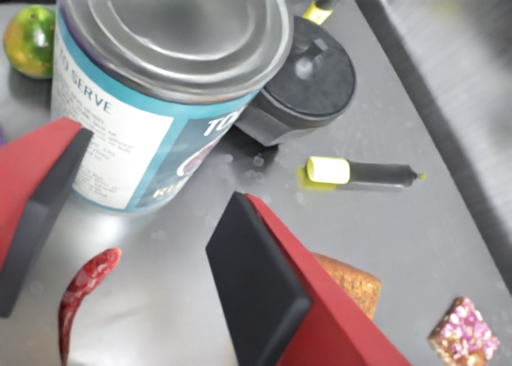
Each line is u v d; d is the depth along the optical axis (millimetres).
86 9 172
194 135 209
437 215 432
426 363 366
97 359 274
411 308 380
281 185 374
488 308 416
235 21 198
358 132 430
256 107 312
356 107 441
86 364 270
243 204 65
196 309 310
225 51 191
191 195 340
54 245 289
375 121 445
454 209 445
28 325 265
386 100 463
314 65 315
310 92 312
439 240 422
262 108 310
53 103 240
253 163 372
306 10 466
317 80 318
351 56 466
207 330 308
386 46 513
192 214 335
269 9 210
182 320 304
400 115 463
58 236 292
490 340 390
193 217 334
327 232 375
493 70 412
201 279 319
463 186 476
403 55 496
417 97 496
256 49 198
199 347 301
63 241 292
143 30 178
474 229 446
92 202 296
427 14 455
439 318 388
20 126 308
